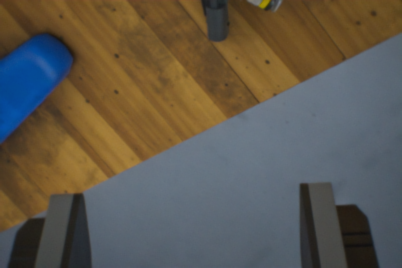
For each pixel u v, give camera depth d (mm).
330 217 218
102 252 1870
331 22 386
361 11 378
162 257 1819
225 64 415
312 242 211
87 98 454
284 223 1664
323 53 395
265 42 402
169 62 425
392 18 375
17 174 500
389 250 1616
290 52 400
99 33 430
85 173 482
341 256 206
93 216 1822
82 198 232
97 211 1811
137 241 1818
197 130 441
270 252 1714
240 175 1639
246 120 1569
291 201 1631
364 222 222
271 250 1710
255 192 1648
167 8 410
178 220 1750
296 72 405
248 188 1648
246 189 1651
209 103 430
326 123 1517
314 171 1578
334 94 1482
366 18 379
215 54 414
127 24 422
